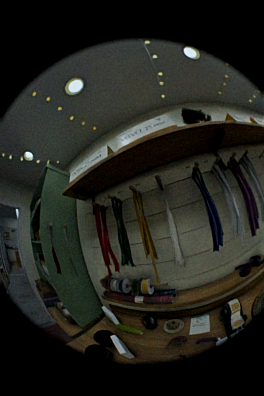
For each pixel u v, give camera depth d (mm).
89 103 370
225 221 284
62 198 525
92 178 394
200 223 327
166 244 360
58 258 347
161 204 399
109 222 476
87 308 282
